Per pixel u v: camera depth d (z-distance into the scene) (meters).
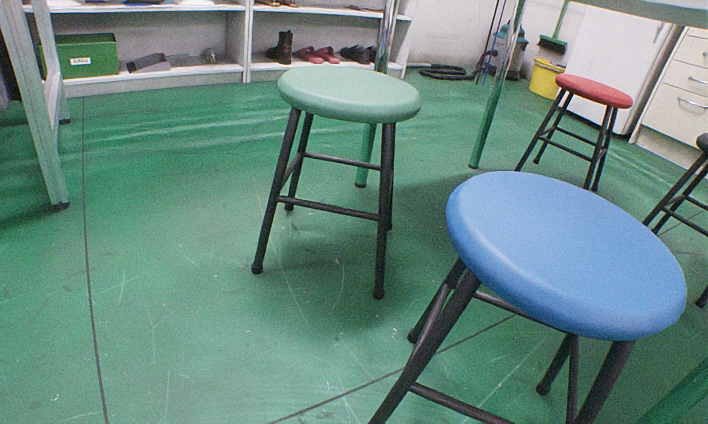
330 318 0.898
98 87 1.857
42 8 1.292
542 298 0.365
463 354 0.857
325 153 1.589
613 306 0.353
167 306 0.855
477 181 0.529
